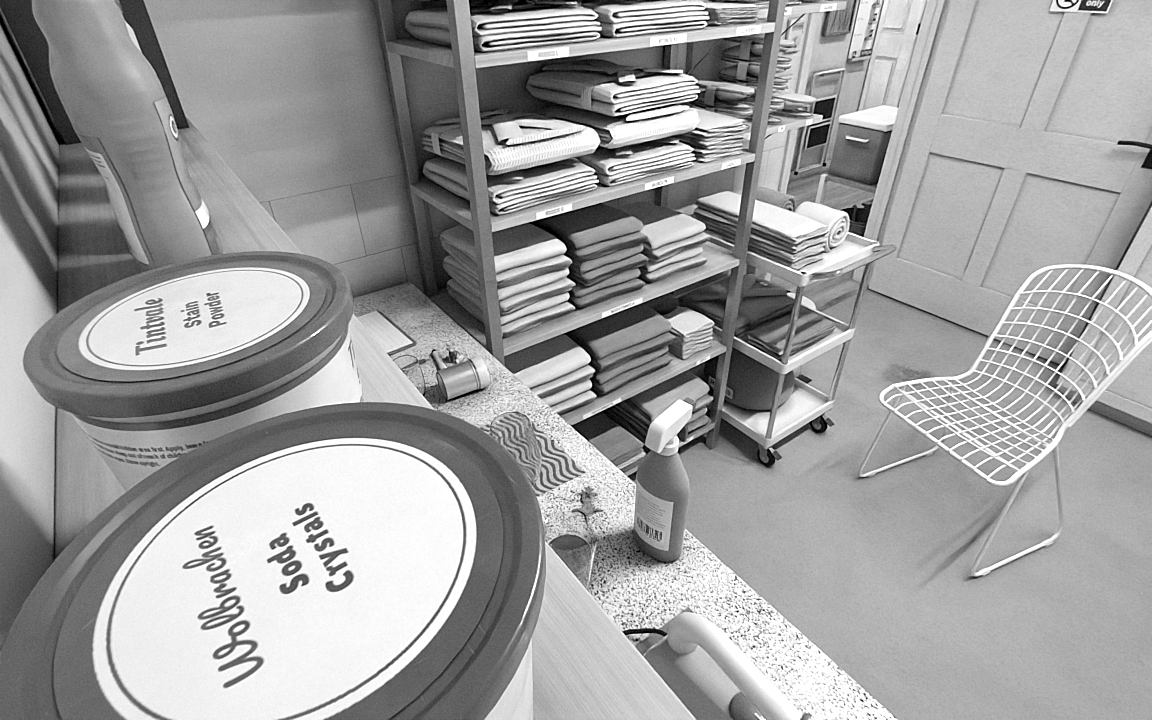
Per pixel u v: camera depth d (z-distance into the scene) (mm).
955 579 1914
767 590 1895
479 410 1241
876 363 2918
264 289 244
